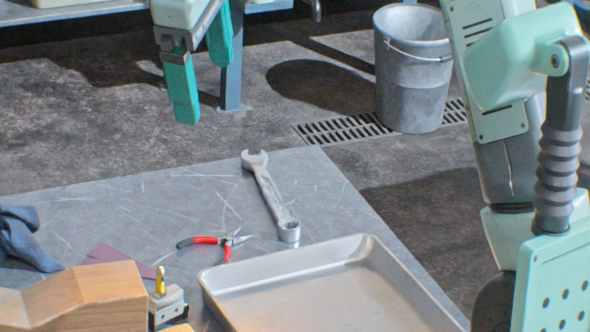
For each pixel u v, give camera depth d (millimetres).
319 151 2878
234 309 2442
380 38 5028
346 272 2549
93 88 5217
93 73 5307
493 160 1603
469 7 1583
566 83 1396
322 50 5573
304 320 2430
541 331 1467
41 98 5135
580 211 1615
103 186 2724
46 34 5531
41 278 2480
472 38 1588
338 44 5622
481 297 1634
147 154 4877
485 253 4533
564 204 1435
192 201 2703
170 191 2725
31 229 2558
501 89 1418
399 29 5214
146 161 4841
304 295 2487
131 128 5008
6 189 4650
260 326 2409
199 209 2683
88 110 5088
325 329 2414
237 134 5021
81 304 2250
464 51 1595
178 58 1796
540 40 1412
